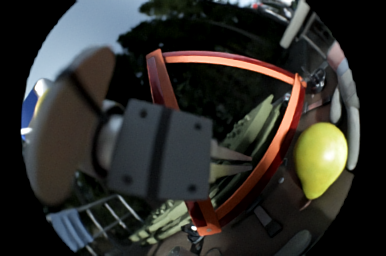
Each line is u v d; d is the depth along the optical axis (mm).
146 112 71
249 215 109
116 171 51
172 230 220
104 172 73
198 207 126
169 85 171
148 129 69
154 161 63
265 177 123
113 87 4043
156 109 77
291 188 76
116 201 3423
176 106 161
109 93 4220
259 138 243
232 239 85
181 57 198
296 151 61
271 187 118
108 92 4062
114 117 69
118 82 4020
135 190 51
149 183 56
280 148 126
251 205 115
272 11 141
